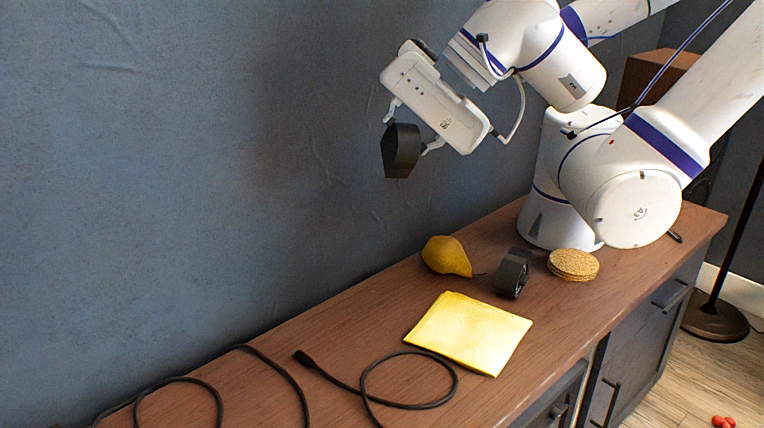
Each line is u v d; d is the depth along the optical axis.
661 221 0.995
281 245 1.109
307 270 1.187
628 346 1.257
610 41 1.738
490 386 0.894
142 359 0.983
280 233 1.095
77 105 0.757
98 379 0.938
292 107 1.002
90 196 0.814
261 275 1.102
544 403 1.065
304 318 1.030
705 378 1.764
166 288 0.963
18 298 0.798
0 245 0.756
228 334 1.101
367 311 1.050
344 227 1.217
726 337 1.902
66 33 0.716
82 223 0.821
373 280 1.134
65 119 0.753
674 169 0.951
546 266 1.188
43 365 0.862
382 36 1.086
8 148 0.720
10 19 0.670
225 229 1.001
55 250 0.809
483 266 1.184
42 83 0.718
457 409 0.853
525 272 1.106
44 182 0.764
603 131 1.101
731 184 1.965
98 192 0.820
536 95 1.558
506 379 0.908
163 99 0.835
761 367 1.810
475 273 1.162
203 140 0.906
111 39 0.755
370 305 1.065
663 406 1.664
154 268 0.932
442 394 0.878
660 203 0.975
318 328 1.007
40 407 0.885
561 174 1.108
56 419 0.912
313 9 0.956
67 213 0.801
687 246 1.266
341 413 0.843
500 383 0.900
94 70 0.755
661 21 1.941
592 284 1.135
